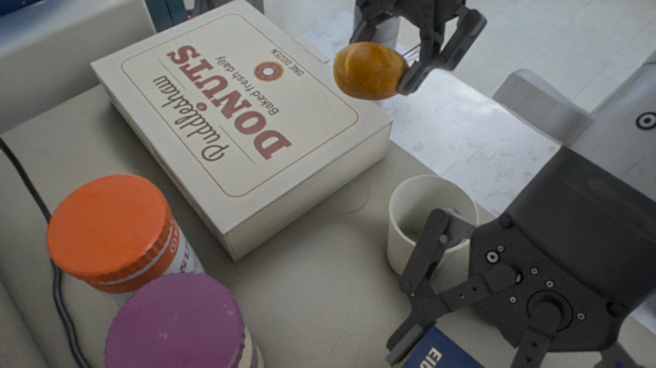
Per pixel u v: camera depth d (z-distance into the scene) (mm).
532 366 210
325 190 515
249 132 495
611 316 196
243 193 446
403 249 406
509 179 784
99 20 631
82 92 683
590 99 1910
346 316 448
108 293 333
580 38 2164
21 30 589
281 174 461
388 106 887
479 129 854
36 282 464
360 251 491
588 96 1921
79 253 301
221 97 527
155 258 323
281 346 429
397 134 843
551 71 2015
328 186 513
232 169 464
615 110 186
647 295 186
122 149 572
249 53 576
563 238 186
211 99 525
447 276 475
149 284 289
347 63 418
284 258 485
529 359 215
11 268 473
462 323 445
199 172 461
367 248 493
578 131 199
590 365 423
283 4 2295
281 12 2253
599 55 2088
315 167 467
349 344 431
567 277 207
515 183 779
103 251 302
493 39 2149
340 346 430
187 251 383
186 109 514
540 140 840
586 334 202
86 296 456
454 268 481
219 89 535
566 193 190
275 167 466
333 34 1023
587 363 424
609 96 197
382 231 506
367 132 497
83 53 644
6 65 579
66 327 431
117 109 614
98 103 621
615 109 186
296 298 458
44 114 606
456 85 927
